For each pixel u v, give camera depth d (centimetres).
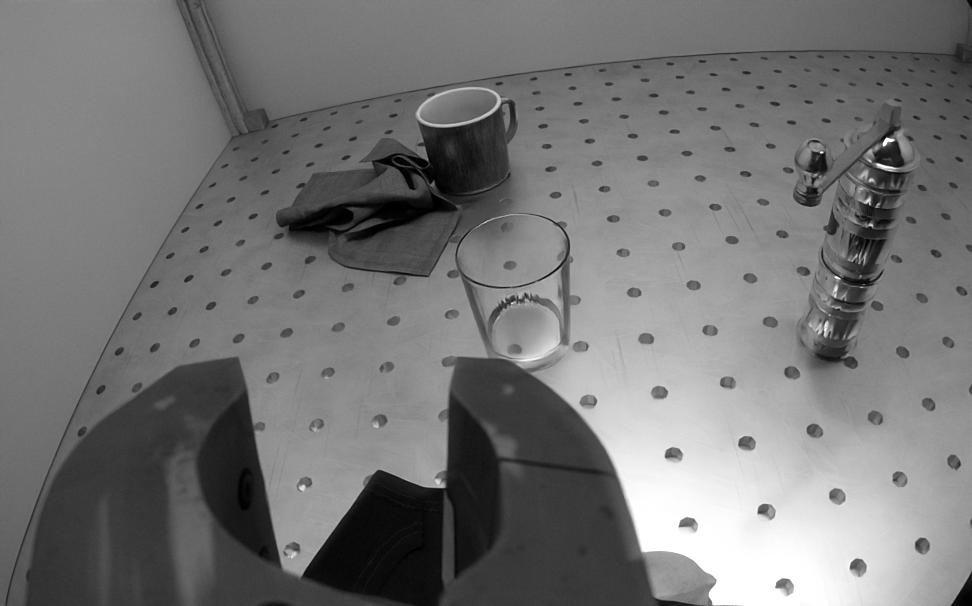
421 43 80.1
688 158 59.9
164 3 67.7
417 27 78.4
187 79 74.3
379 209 57.8
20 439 40.3
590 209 56.2
